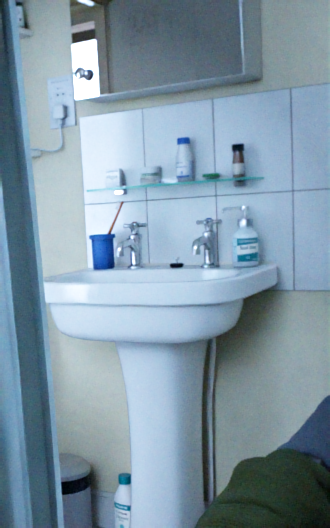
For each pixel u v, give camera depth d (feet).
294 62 5.840
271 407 6.503
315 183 5.908
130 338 5.715
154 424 6.271
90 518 7.413
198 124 6.375
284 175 6.038
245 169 6.216
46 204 7.454
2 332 2.114
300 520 3.355
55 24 7.008
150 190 6.753
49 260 7.560
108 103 6.854
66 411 7.791
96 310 5.781
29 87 7.308
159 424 6.246
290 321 6.265
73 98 7.020
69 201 7.295
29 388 2.308
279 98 5.940
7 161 2.174
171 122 6.513
